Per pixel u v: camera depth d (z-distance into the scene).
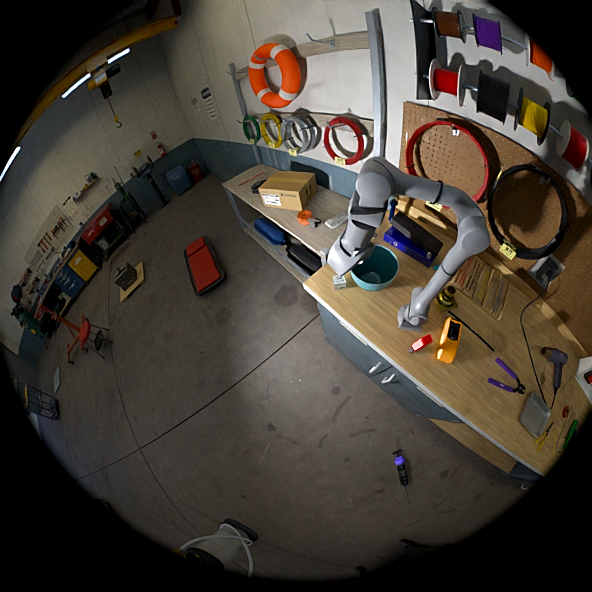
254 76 0.885
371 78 0.597
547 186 0.280
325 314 0.926
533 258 0.416
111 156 2.306
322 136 1.110
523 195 0.401
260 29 0.616
